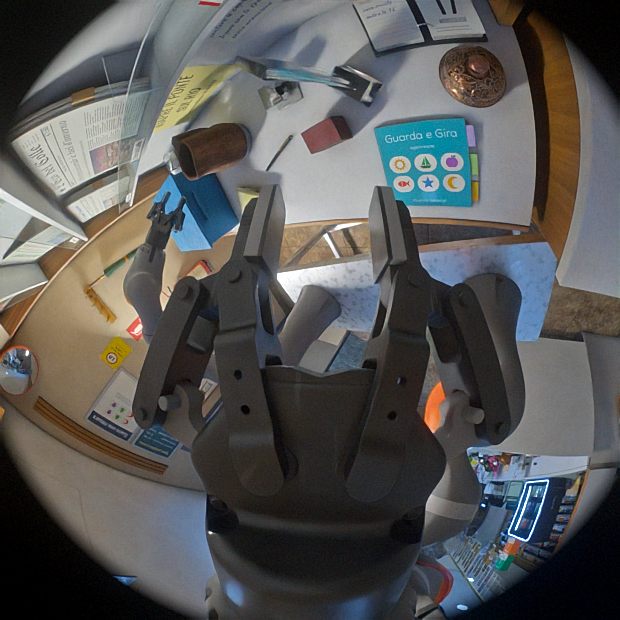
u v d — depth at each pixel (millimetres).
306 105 310
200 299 60
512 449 539
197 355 65
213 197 603
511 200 235
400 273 59
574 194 109
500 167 214
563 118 73
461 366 54
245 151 432
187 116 386
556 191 156
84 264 869
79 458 522
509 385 274
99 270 988
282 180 485
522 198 219
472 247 456
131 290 395
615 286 86
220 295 58
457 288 57
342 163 377
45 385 486
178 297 58
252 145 442
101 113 106
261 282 69
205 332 74
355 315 971
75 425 641
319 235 1333
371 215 87
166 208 638
